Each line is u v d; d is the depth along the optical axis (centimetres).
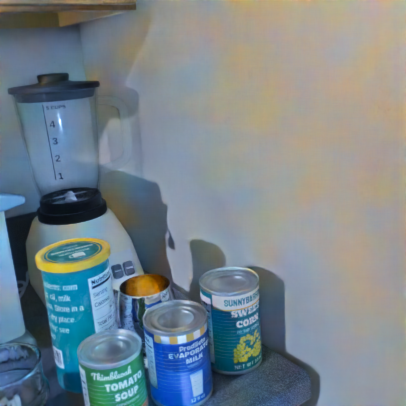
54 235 80.2
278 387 59.2
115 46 89.6
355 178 51.8
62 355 59.8
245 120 64.3
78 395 60.4
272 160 61.7
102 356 50.8
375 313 53.4
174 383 55.6
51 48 98.3
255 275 63.4
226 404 56.9
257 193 65.4
